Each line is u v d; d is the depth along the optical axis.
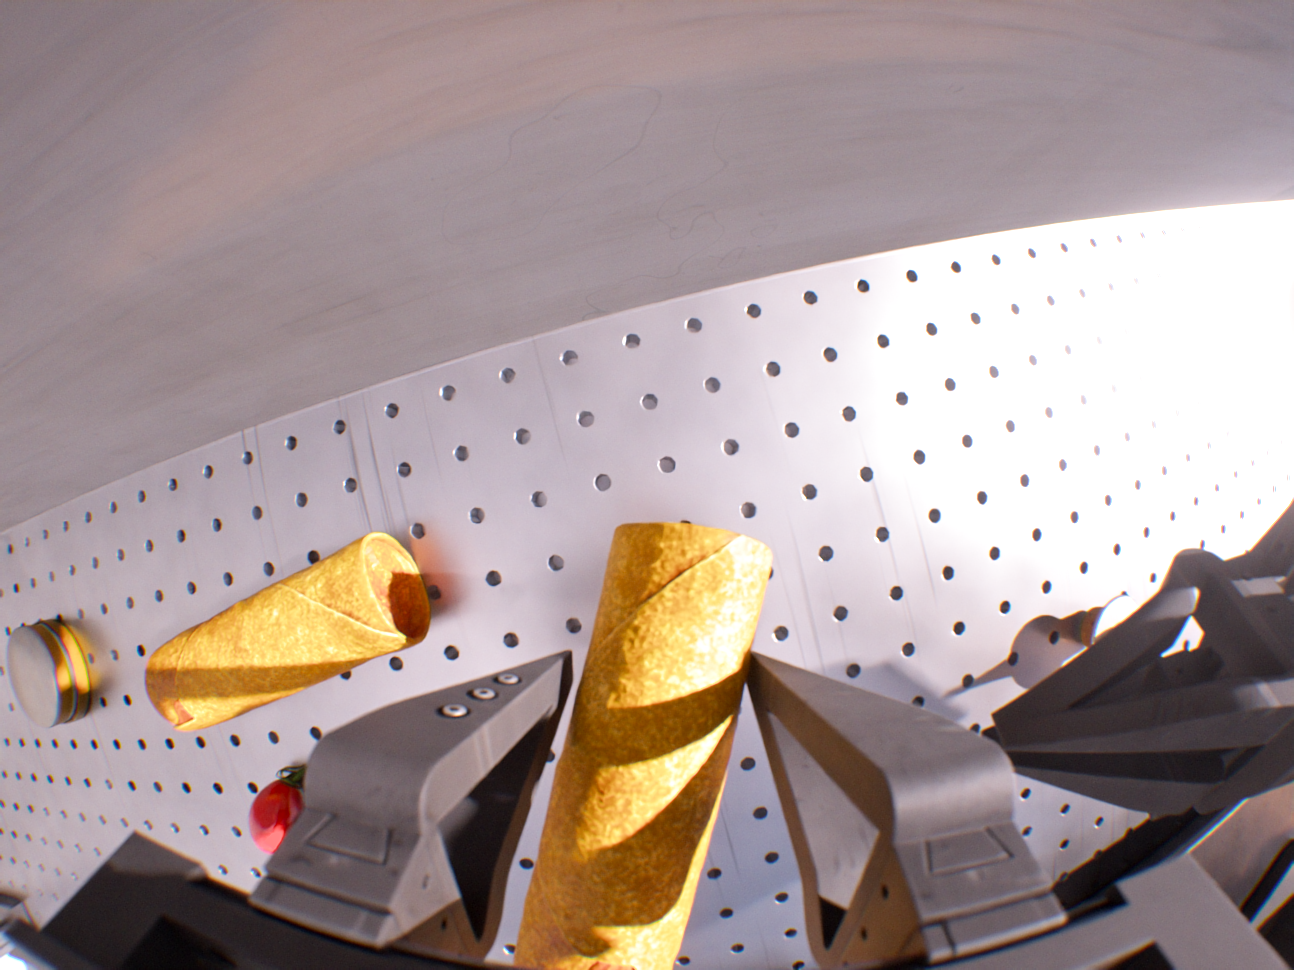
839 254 0.591
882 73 0.274
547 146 0.297
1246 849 0.138
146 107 0.158
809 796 0.091
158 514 0.203
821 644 0.194
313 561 0.203
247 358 0.449
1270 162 0.397
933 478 0.200
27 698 0.170
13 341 0.250
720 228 0.465
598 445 0.203
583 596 0.198
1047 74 0.272
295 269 0.340
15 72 0.102
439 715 0.081
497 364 0.207
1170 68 0.244
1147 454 0.199
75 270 0.228
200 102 0.173
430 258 0.390
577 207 0.376
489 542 0.200
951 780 0.056
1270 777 0.077
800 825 0.086
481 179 0.312
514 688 0.099
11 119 0.118
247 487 0.204
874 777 0.061
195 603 0.199
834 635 0.195
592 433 0.204
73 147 0.153
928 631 0.194
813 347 0.206
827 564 0.197
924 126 0.340
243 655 0.155
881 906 0.052
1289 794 0.139
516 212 0.362
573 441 0.204
